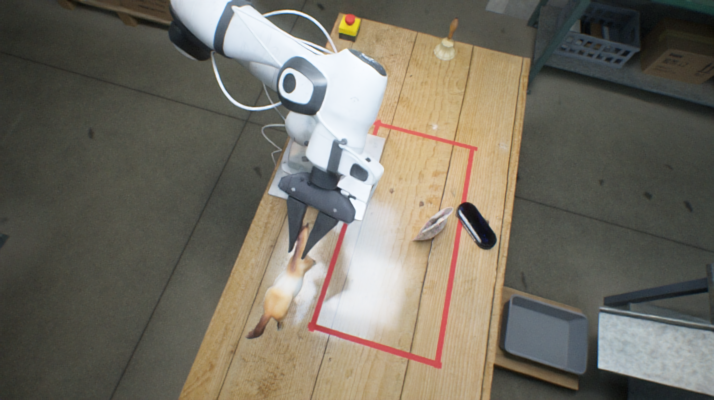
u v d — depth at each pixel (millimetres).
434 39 1469
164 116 2183
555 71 2430
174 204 1970
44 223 1904
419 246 1134
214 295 1796
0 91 2208
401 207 1182
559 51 2239
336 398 965
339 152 559
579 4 1753
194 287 1807
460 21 2575
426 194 1203
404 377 990
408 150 1265
